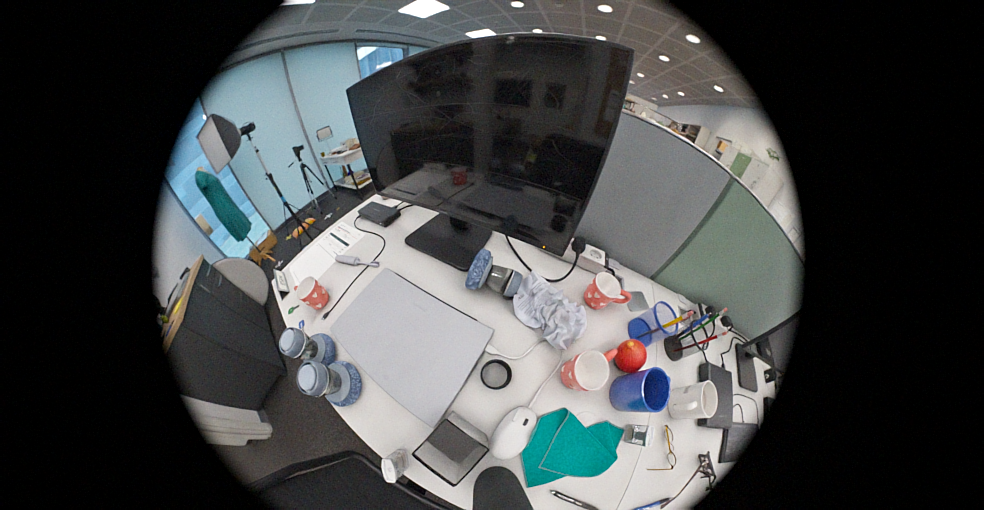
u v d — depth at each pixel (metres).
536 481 0.140
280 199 1.679
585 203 0.232
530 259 0.458
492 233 0.525
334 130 1.973
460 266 0.425
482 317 0.355
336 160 1.759
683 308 0.324
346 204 2.160
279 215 1.756
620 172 0.293
